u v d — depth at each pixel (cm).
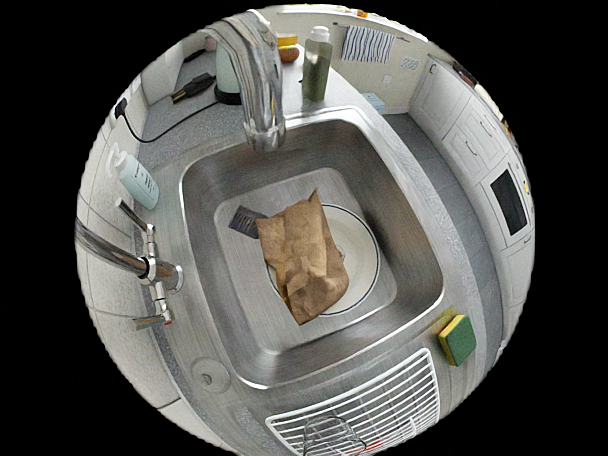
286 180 55.1
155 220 31.8
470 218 142.5
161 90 41.3
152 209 32.4
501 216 108.1
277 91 8.8
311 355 34.4
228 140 37.9
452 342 25.1
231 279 46.2
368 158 42.9
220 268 42.2
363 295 45.0
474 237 137.1
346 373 26.2
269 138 11.5
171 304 27.6
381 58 100.8
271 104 9.3
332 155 52.4
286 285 43.4
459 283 31.2
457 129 123.0
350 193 55.1
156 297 21.9
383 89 140.2
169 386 21.0
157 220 31.8
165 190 33.8
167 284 25.3
